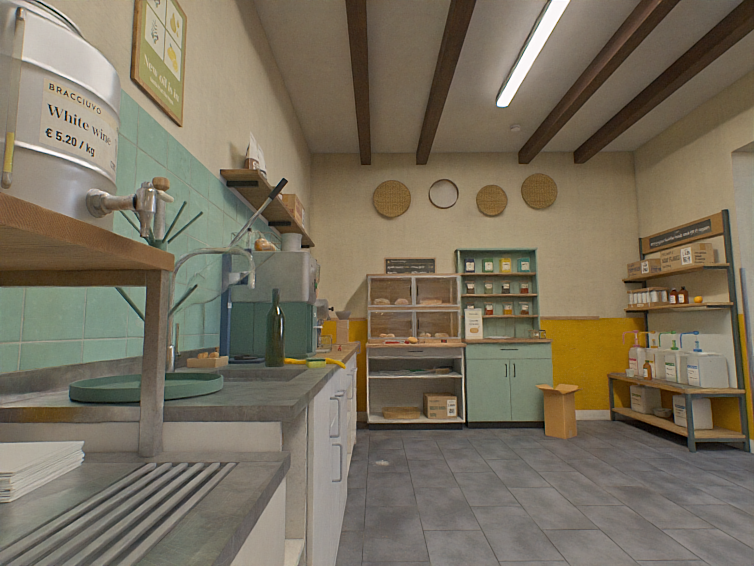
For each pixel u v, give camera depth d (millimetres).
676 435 4152
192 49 1844
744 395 3631
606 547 2061
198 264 1878
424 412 4696
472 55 3347
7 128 538
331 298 5021
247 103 2636
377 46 3233
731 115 3769
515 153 5203
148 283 815
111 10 1278
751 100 3568
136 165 1395
